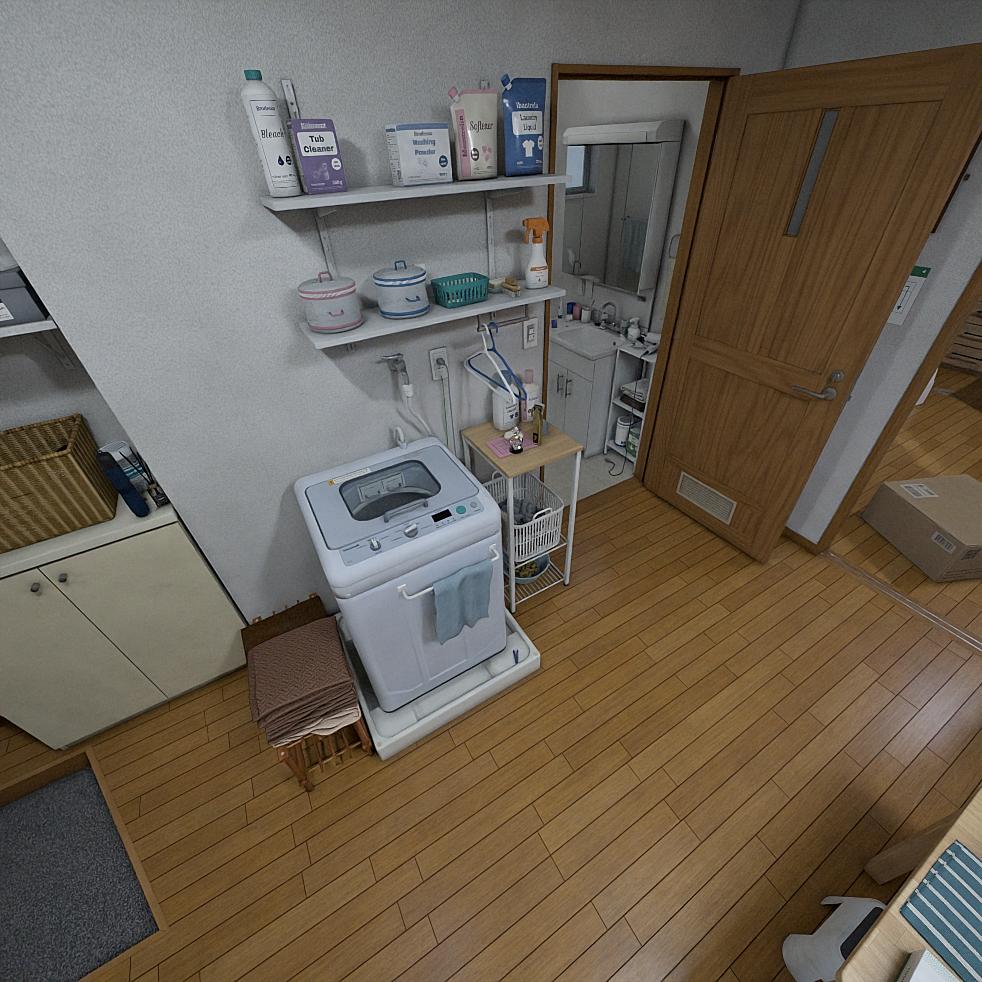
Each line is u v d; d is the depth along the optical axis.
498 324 1.514
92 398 1.495
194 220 1.156
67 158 0.995
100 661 1.637
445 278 1.488
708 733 1.729
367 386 1.629
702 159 1.935
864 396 1.974
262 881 1.432
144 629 1.659
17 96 0.919
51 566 1.390
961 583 2.237
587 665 1.972
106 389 1.246
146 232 1.122
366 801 1.595
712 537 2.558
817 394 1.793
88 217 1.058
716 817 1.517
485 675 1.921
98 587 1.496
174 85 1.019
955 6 1.401
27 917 1.458
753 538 2.363
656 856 1.442
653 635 2.075
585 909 1.350
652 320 2.830
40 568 1.377
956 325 1.669
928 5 1.446
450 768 1.669
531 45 1.333
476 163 1.283
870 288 1.577
